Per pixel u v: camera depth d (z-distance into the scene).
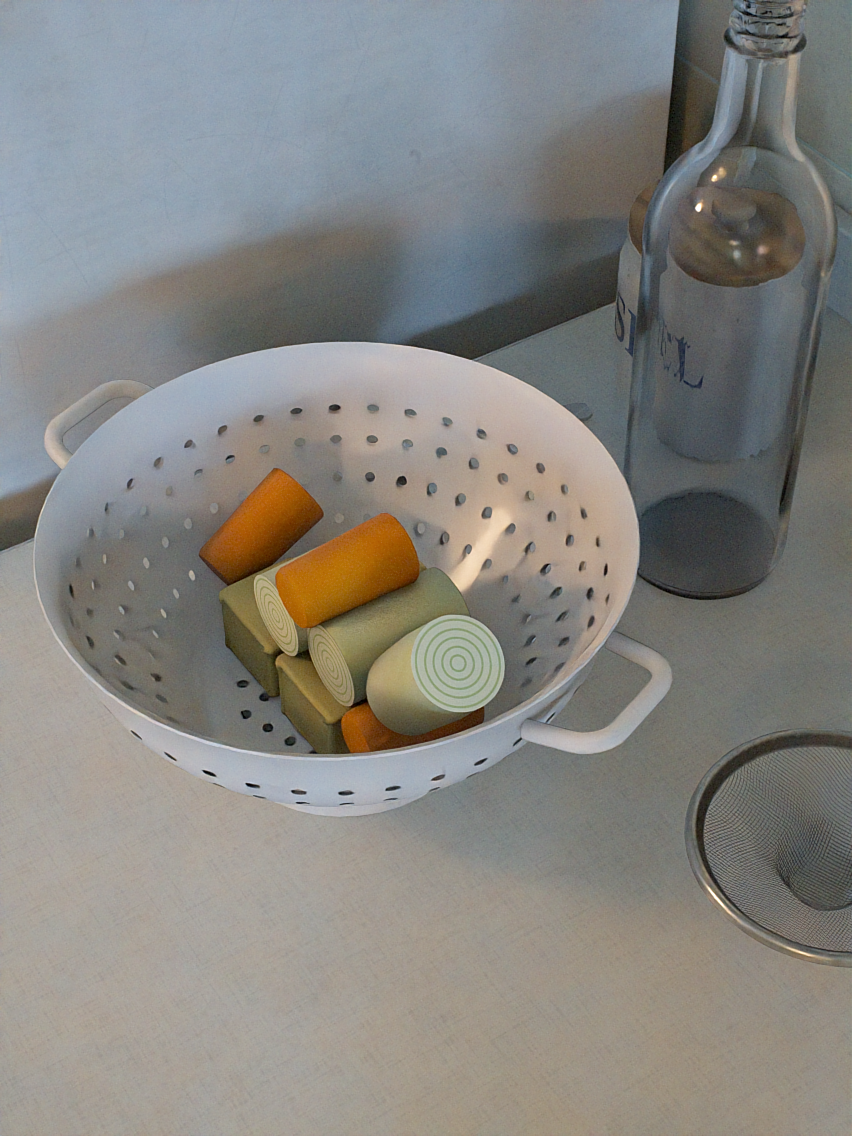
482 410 0.844
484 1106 0.708
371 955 0.755
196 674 0.824
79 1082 0.717
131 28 0.839
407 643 0.707
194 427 0.844
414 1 0.913
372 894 0.775
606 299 1.117
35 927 0.766
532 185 1.029
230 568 0.821
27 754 0.829
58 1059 0.724
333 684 0.767
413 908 0.771
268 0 0.868
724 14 1.051
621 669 0.860
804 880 0.778
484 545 0.850
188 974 0.750
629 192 1.073
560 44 0.979
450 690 0.697
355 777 0.698
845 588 0.895
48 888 0.779
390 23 0.913
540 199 1.038
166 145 0.885
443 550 0.860
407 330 1.043
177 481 0.846
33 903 0.774
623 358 0.946
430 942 0.759
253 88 0.893
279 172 0.931
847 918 0.765
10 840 0.796
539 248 1.061
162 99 0.869
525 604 0.828
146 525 0.835
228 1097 0.712
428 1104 0.709
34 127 0.842
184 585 0.840
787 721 0.838
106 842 0.795
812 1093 0.711
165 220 0.911
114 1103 0.711
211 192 0.916
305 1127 0.703
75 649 0.724
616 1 0.982
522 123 0.998
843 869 0.782
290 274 0.974
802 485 0.945
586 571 0.806
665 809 0.804
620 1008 0.737
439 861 0.787
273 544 0.826
